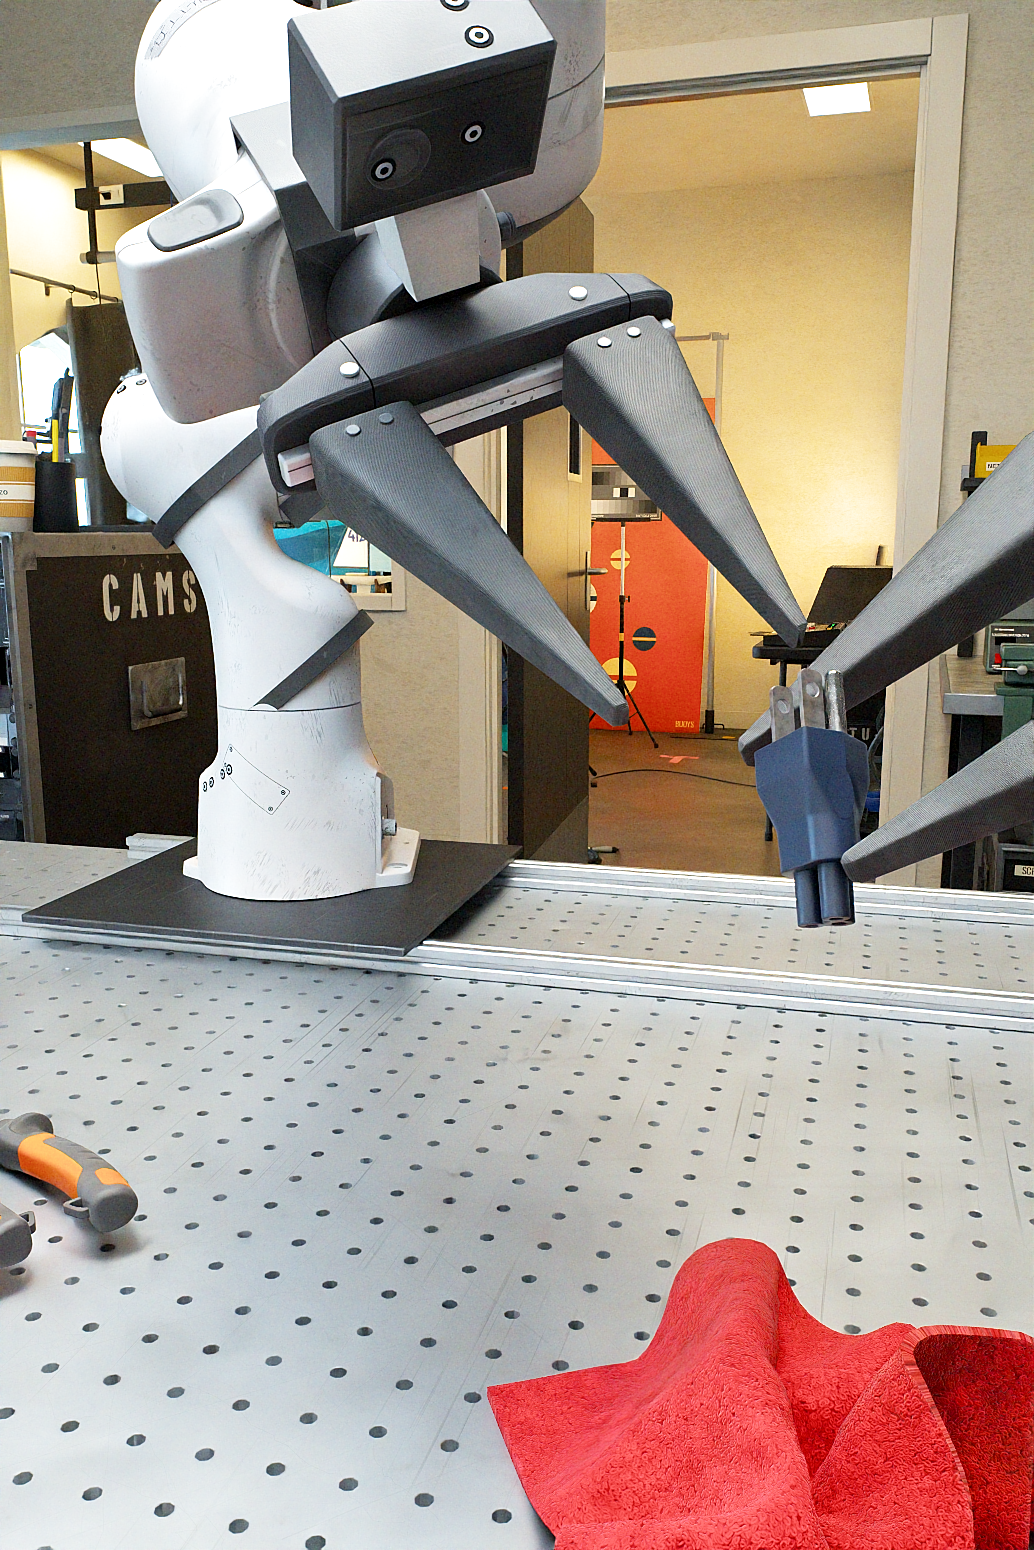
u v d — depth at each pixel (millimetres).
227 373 438
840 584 5631
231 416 898
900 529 2782
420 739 3186
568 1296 505
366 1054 739
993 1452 373
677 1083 700
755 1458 348
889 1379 367
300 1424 433
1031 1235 549
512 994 835
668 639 7354
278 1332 483
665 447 378
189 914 920
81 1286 512
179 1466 413
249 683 939
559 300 407
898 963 895
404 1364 464
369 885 983
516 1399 439
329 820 962
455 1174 601
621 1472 374
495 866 1051
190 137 458
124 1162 613
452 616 3100
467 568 352
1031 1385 372
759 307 7093
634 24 2727
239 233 404
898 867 300
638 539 7388
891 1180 595
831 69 2632
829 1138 637
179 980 861
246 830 957
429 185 368
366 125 337
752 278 7075
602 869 1065
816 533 7231
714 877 1040
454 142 358
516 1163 612
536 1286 512
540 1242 544
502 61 341
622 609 6918
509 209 508
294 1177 600
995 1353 373
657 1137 638
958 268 2633
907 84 5434
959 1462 351
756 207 7000
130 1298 504
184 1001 823
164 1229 554
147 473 907
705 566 7281
